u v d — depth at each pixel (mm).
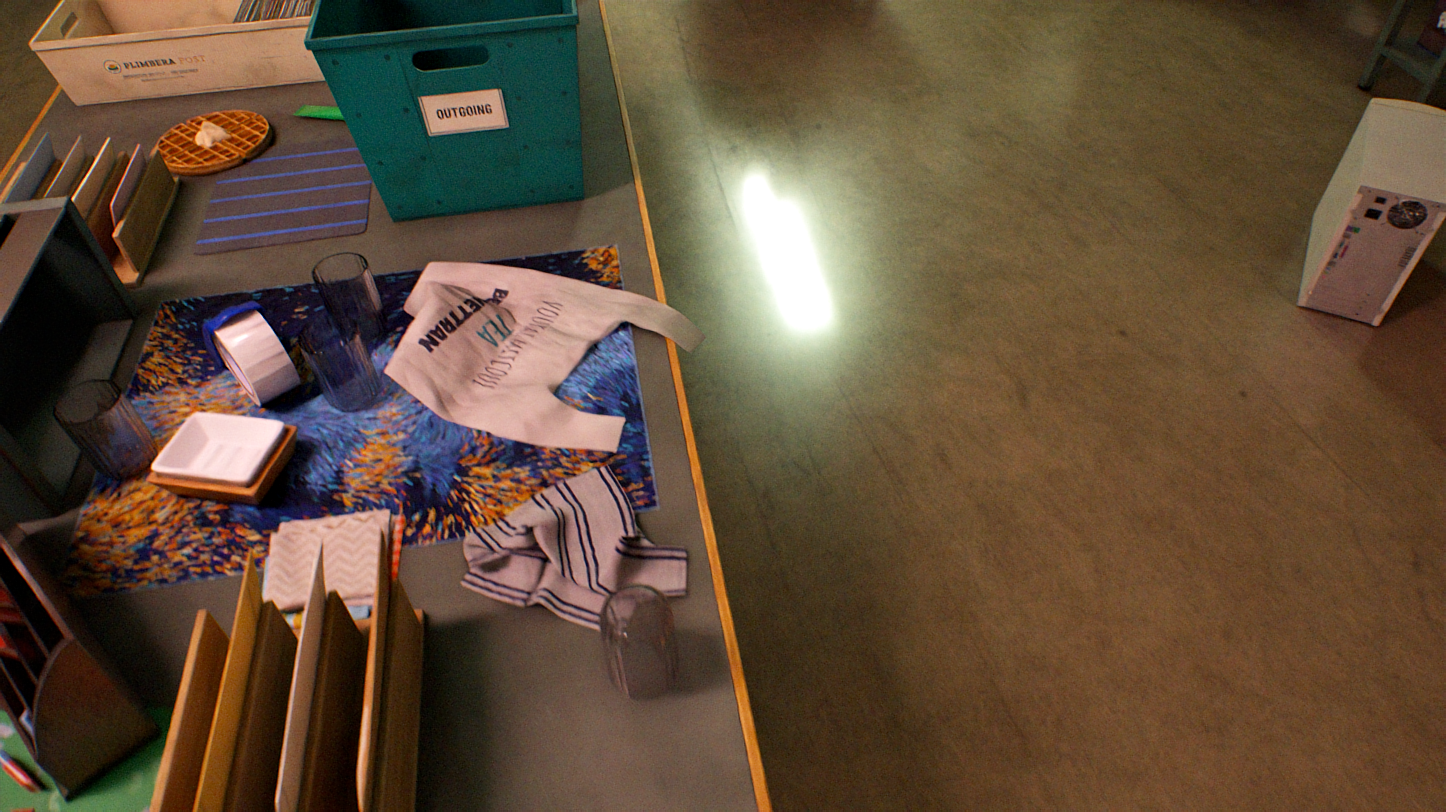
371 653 725
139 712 813
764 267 2592
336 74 1203
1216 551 1914
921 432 2157
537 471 1051
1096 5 3696
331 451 1079
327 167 1499
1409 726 1651
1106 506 1999
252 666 793
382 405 1128
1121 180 2848
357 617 915
